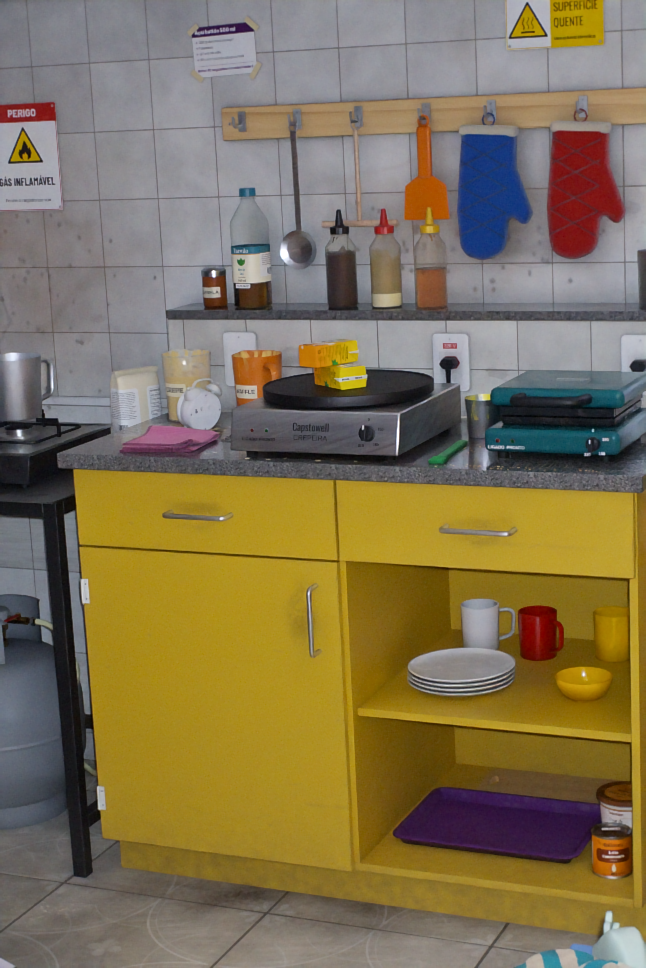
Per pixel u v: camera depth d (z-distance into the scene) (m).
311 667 3.451
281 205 3.924
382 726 3.599
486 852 3.526
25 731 3.966
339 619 3.406
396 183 3.808
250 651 3.497
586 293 3.695
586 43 3.584
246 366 3.731
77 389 4.230
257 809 3.568
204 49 3.916
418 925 3.483
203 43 3.914
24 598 4.156
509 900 3.463
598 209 3.594
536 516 3.203
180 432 3.620
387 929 3.474
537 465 3.218
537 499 3.195
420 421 3.391
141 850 3.784
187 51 3.935
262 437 3.403
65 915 3.603
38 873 3.806
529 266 3.731
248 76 3.890
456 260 3.791
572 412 3.254
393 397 3.366
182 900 3.648
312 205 3.895
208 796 3.608
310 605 3.381
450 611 3.940
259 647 3.487
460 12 3.675
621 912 3.374
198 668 3.553
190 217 4.018
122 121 4.034
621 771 3.859
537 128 3.662
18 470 3.703
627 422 3.277
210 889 3.690
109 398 4.208
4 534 4.409
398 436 3.295
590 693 3.407
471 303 3.773
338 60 3.801
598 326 3.560
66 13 4.033
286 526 3.408
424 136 3.716
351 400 3.345
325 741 3.473
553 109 3.625
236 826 3.596
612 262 3.659
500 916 3.478
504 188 3.662
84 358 4.205
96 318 4.169
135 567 3.562
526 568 3.232
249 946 3.433
